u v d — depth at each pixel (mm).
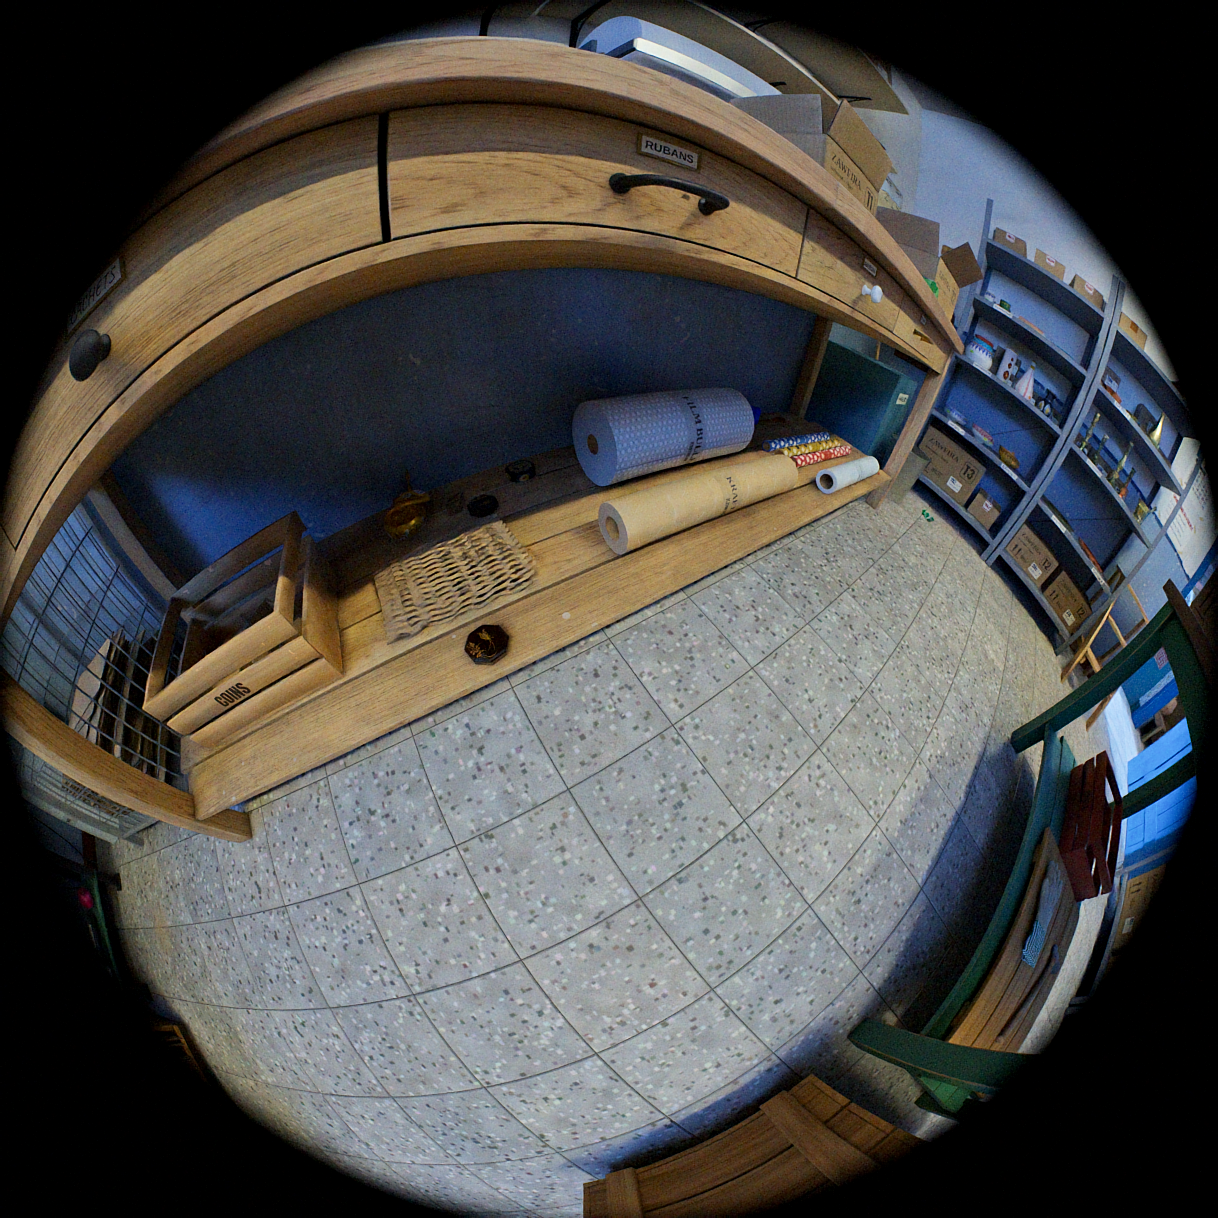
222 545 544
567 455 965
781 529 807
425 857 499
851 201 140
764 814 578
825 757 646
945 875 418
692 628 843
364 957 339
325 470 652
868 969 328
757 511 845
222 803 316
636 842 551
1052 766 358
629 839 555
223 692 340
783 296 496
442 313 555
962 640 854
